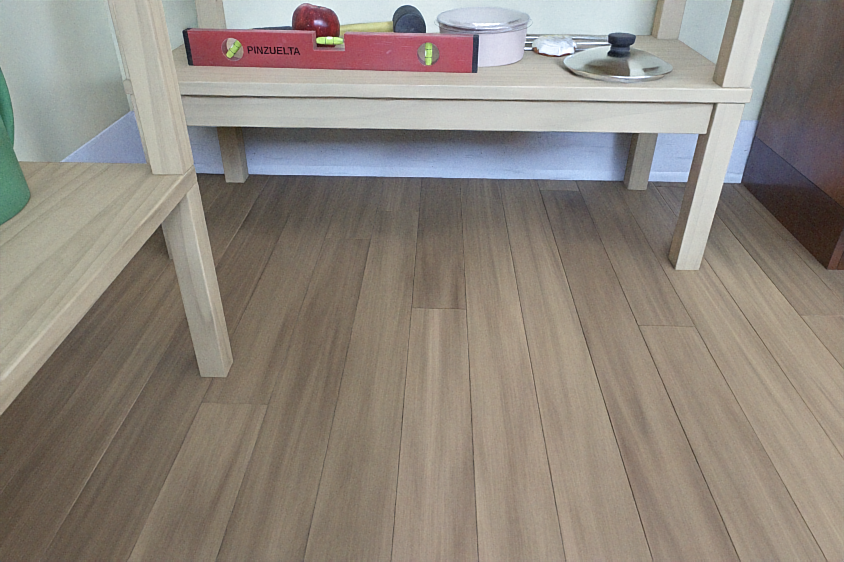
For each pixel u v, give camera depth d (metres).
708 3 1.195
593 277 1.032
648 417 0.761
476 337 0.894
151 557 0.601
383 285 1.008
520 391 0.799
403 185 1.341
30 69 1.014
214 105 0.937
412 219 1.206
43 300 0.468
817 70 1.093
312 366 0.838
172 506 0.650
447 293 0.989
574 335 0.899
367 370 0.832
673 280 1.025
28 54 1.009
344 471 0.689
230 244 1.119
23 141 1.001
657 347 0.877
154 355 0.856
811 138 1.106
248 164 1.385
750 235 1.158
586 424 0.751
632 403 0.782
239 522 0.634
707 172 0.960
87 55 1.177
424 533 0.624
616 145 1.335
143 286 1.002
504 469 0.693
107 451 0.712
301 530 0.626
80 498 0.657
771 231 1.172
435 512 0.645
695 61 1.026
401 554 0.605
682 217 1.025
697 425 0.751
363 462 0.700
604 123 0.933
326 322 0.922
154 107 0.630
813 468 0.696
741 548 0.612
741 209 1.250
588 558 0.602
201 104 0.937
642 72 0.911
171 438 0.729
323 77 0.930
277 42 0.955
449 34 0.942
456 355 0.860
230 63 0.978
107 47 1.246
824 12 1.076
